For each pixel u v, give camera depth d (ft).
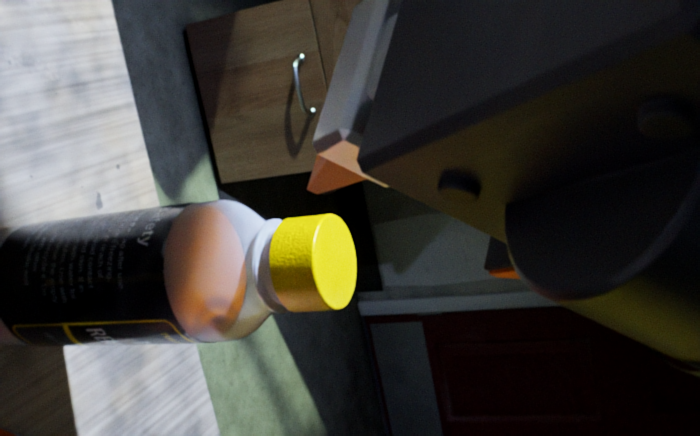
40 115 1.236
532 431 8.833
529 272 0.347
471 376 8.951
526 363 8.650
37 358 1.185
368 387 9.233
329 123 0.433
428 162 0.361
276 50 6.206
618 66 0.255
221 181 6.732
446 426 9.240
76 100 1.313
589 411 8.535
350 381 8.827
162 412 1.437
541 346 8.546
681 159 0.295
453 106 0.327
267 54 6.245
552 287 0.330
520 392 8.772
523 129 0.310
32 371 1.173
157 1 6.318
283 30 6.137
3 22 1.179
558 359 8.494
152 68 6.195
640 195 0.306
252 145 6.521
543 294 0.337
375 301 9.091
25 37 1.219
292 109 6.293
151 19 6.231
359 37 0.446
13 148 1.181
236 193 7.124
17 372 1.147
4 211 1.155
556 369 8.534
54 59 1.273
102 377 1.308
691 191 0.285
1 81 1.169
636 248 0.298
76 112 1.310
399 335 9.141
